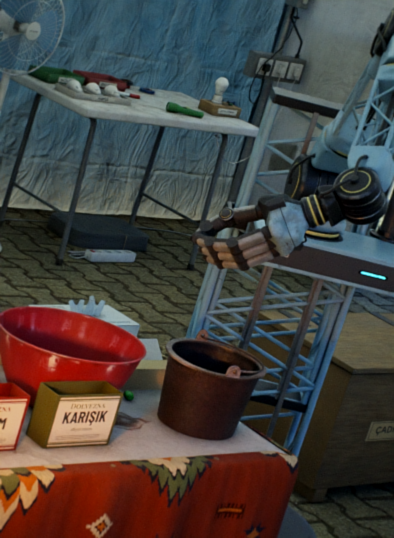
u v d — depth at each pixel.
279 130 7.561
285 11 7.582
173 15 7.157
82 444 2.724
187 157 7.558
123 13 6.985
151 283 6.501
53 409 2.652
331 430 4.539
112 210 7.401
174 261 6.943
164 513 2.743
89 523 2.641
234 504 2.866
